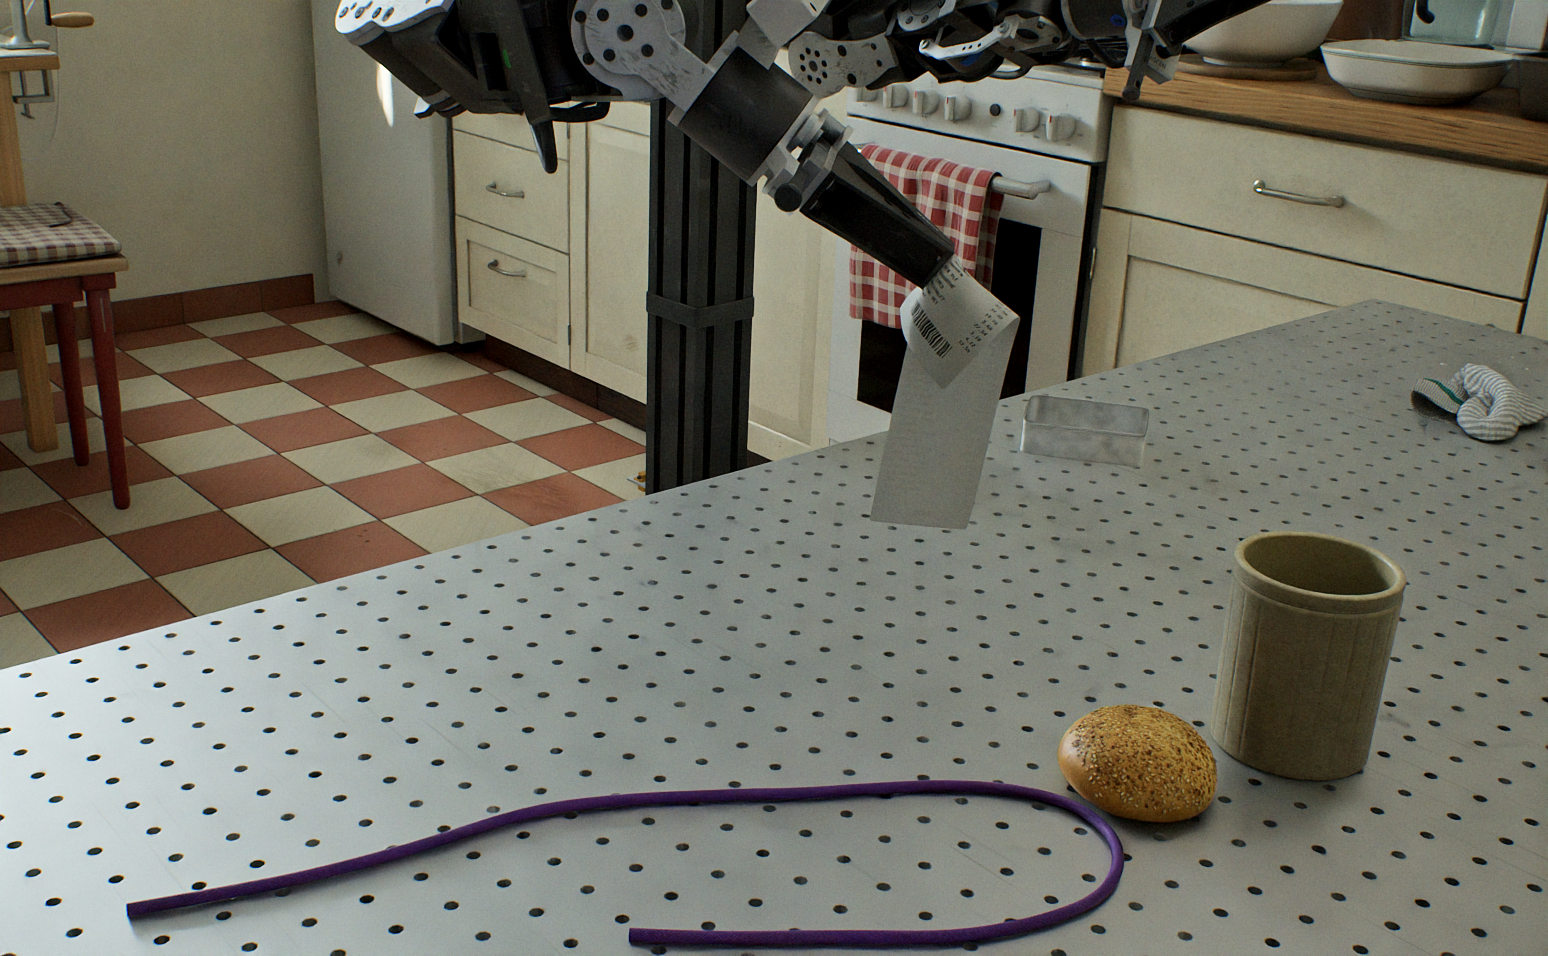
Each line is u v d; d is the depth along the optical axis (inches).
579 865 26.89
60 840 27.00
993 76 54.22
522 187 130.40
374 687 32.27
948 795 29.34
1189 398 51.99
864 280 96.64
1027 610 36.75
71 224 106.47
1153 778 28.28
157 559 103.29
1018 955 25.11
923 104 92.72
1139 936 25.67
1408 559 40.34
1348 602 28.83
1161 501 43.41
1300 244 78.05
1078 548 40.20
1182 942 25.57
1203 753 28.85
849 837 27.96
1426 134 71.10
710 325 48.96
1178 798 28.28
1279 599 29.31
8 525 107.36
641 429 129.60
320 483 116.47
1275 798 29.66
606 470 121.05
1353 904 26.69
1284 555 31.72
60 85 139.20
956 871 27.14
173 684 32.08
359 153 147.00
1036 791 29.20
